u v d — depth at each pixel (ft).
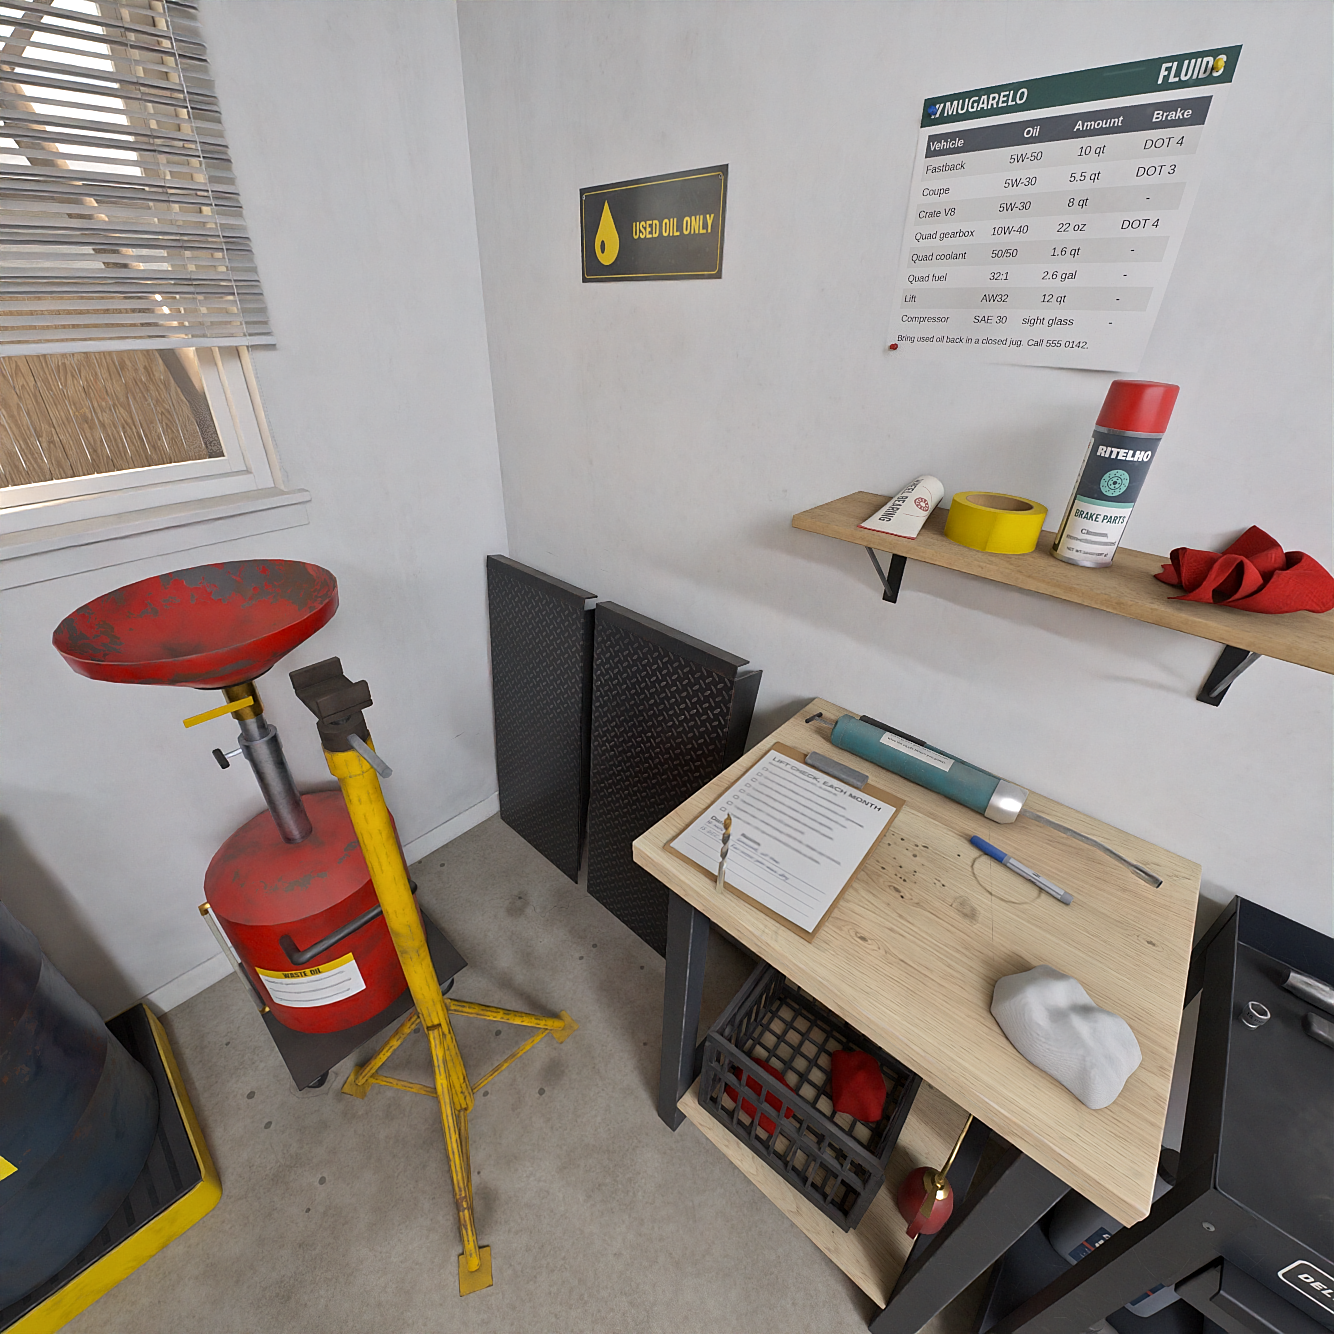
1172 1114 3.190
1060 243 2.233
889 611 3.308
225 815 4.631
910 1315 2.902
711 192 3.106
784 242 2.959
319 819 4.221
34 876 3.806
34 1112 2.919
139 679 2.678
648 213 3.405
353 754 2.424
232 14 3.047
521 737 5.944
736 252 3.147
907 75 2.364
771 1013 4.432
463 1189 3.455
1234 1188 1.768
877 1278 3.144
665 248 3.416
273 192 3.482
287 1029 4.393
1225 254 1.952
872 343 2.856
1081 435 2.428
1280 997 2.316
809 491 3.375
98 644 3.093
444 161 4.102
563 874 6.173
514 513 5.458
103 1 2.648
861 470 3.126
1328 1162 1.816
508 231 4.223
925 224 2.519
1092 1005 1.981
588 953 5.403
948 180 2.404
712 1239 3.671
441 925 5.609
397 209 4.004
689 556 4.181
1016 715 3.031
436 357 4.578
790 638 3.842
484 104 3.939
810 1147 3.196
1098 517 2.145
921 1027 2.012
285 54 3.273
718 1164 4.026
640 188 3.379
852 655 3.573
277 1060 4.511
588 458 4.520
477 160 4.174
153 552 3.671
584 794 5.593
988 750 3.201
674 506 4.107
